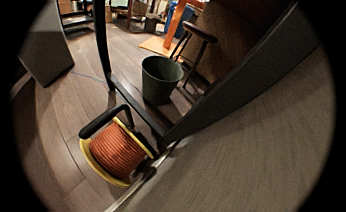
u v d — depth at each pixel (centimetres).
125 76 64.9
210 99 11.6
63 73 43.2
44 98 29.2
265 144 6.5
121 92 38.1
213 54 76.2
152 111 57.7
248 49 54.3
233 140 11.8
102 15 18.8
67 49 37.4
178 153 28.6
